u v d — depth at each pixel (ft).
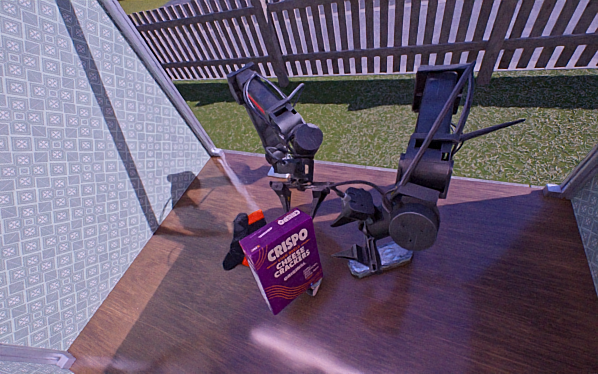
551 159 5.320
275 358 2.133
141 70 2.924
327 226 2.799
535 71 7.072
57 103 2.288
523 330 1.869
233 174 3.705
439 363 1.866
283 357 2.124
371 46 7.949
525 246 2.212
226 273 2.734
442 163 1.179
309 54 8.785
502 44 6.383
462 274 2.193
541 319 1.884
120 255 2.993
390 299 2.204
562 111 6.019
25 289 2.262
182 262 2.958
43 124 2.222
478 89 7.156
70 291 2.579
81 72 2.417
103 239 2.798
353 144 6.996
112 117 2.714
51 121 2.268
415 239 1.155
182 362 2.285
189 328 2.461
